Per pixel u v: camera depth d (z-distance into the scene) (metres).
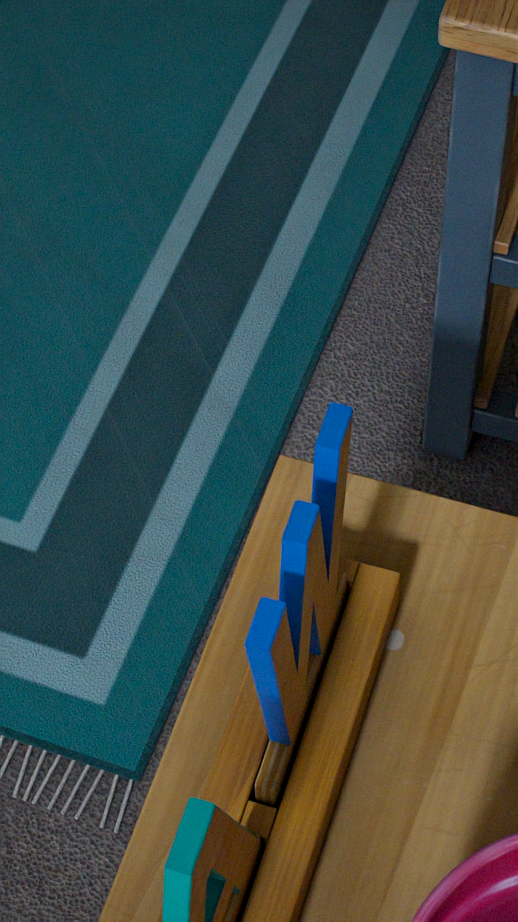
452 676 0.832
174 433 1.384
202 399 1.401
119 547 1.329
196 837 0.606
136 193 1.520
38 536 1.335
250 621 0.850
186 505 1.348
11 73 1.605
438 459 1.373
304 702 0.777
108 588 1.310
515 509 1.347
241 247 1.484
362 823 0.793
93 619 1.296
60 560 1.324
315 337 1.431
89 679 1.270
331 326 1.438
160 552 1.326
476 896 0.676
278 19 1.636
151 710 1.255
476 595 0.855
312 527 0.673
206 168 1.534
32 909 1.181
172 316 1.446
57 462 1.371
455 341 1.251
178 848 0.603
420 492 0.888
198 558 1.322
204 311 1.448
